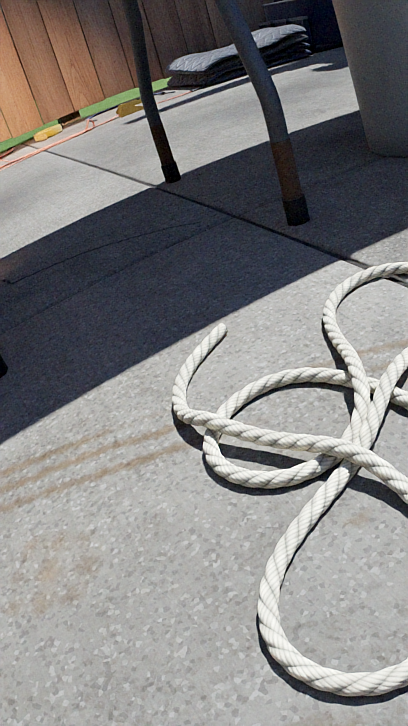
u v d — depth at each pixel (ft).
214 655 1.042
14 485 1.500
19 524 1.383
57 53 6.590
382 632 1.024
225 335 1.850
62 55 6.643
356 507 1.243
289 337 1.771
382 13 2.363
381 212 2.379
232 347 1.789
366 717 0.916
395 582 1.094
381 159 2.939
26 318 2.325
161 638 1.085
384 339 1.676
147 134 4.866
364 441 1.321
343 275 2.008
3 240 3.328
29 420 1.718
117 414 1.645
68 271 2.597
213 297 2.065
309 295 1.943
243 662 1.023
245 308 1.957
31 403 1.789
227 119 4.578
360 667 0.982
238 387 1.629
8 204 4.104
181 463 1.440
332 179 2.813
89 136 5.674
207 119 4.777
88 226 3.068
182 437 1.513
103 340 1.996
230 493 1.335
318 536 1.204
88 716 0.983
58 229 3.178
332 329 1.686
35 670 1.068
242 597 1.126
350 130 3.521
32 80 6.588
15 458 1.589
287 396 1.559
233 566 1.184
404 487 1.199
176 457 1.459
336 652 1.010
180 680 1.014
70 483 1.462
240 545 1.221
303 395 1.550
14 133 6.814
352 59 2.671
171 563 1.215
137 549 1.259
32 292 2.510
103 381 1.792
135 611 1.139
